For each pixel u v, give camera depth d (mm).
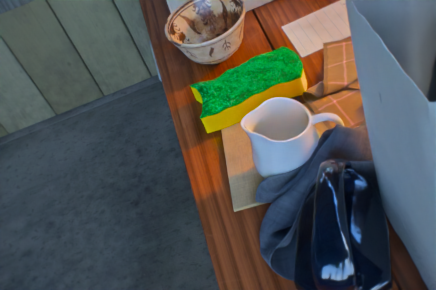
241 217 651
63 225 2071
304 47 800
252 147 624
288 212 603
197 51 787
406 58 480
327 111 706
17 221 2149
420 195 436
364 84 469
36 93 2358
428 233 456
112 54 2317
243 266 611
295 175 614
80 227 2042
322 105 713
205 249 1833
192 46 776
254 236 631
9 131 2449
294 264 594
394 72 376
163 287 1790
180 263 1827
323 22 822
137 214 2004
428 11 460
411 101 365
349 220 550
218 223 655
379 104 451
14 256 2046
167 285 1790
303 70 740
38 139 2414
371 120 495
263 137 596
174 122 782
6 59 2234
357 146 591
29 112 2409
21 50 2223
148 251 1892
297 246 554
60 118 2458
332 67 749
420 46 476
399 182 486
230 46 797
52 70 2306
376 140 508
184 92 815
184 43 841
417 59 483
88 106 2456
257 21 895
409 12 450
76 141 2339
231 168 695
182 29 845
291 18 849
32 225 2115
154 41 912
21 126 2446
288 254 603
